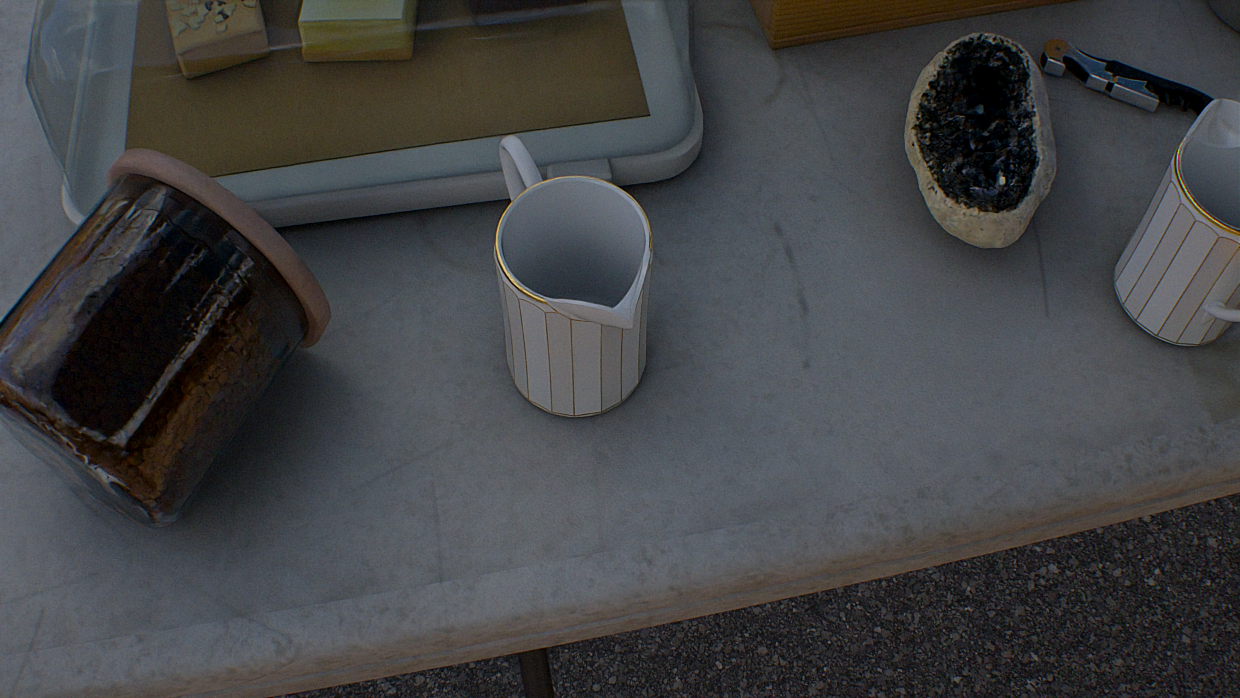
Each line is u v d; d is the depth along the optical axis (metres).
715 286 0.607
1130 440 0.563
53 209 0.628
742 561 0.532
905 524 0.541
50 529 0.532
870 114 0.669
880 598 1.301
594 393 0.549
